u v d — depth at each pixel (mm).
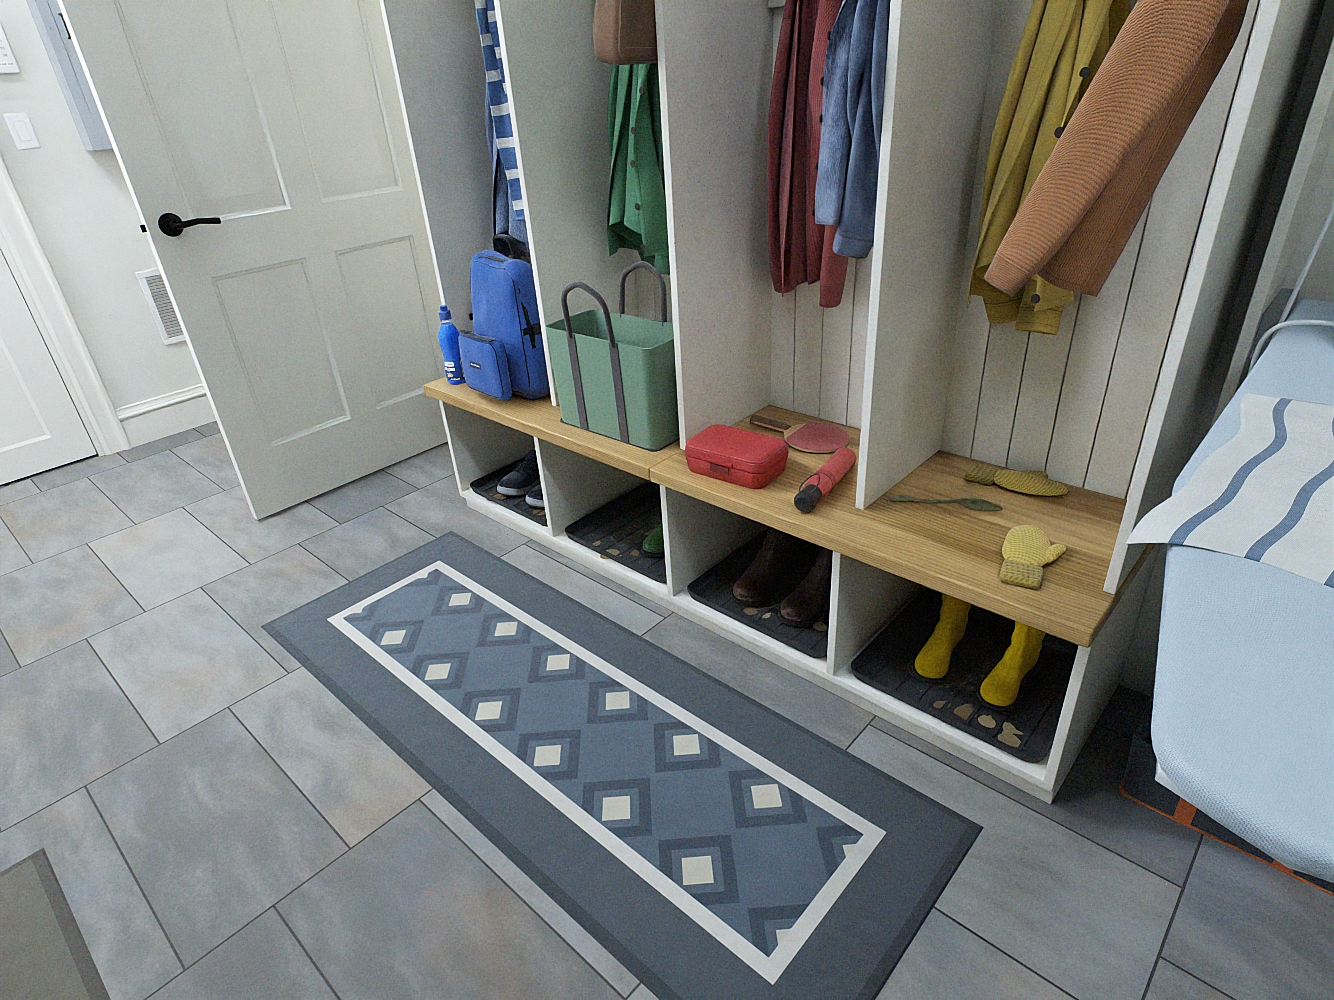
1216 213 993
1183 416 1265
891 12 1158
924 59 1237
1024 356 1577
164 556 2476
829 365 1904
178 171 2174
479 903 1374
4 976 1303
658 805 1523
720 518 2065
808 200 1620
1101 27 1192
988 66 1405
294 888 1422
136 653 2052
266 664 1981
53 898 1427
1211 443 800
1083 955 1234
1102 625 1261
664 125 1521
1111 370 1489
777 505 1613
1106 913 1291
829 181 1329
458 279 2340
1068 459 1600
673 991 1217
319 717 1803
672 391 1845
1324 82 999
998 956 1241
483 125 2251
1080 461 1585
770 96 1712
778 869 1388
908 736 1647
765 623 1885
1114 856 1379
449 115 2167
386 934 1335
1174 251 1331
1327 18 1107
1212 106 1220
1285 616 561
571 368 1931
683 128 1547
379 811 1560
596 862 1422
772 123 1592
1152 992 1181
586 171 1993
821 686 1788
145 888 1440
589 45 1888
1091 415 1534
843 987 1207
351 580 2292
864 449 1511
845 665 1747
